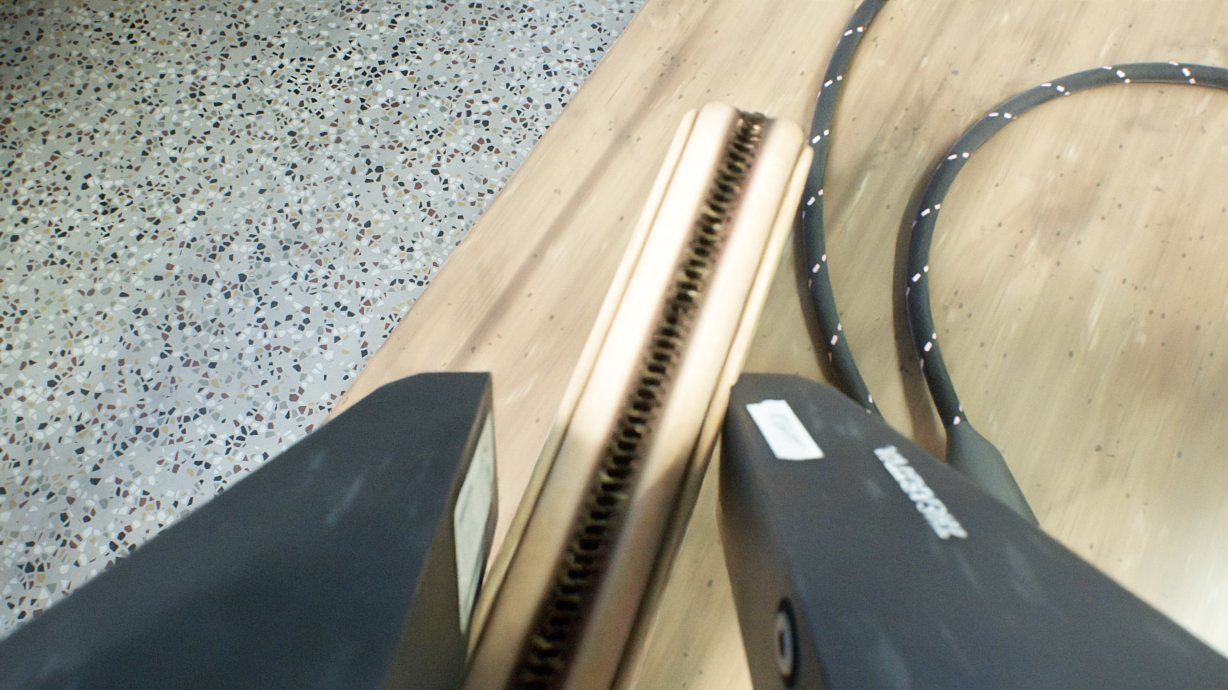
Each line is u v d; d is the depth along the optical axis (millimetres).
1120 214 231
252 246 1234
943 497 87
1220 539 197
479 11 1415
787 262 223
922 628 68
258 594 71
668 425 108
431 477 90
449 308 216
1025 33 255
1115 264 225
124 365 1159
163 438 1120
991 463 190
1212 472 203
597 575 100
